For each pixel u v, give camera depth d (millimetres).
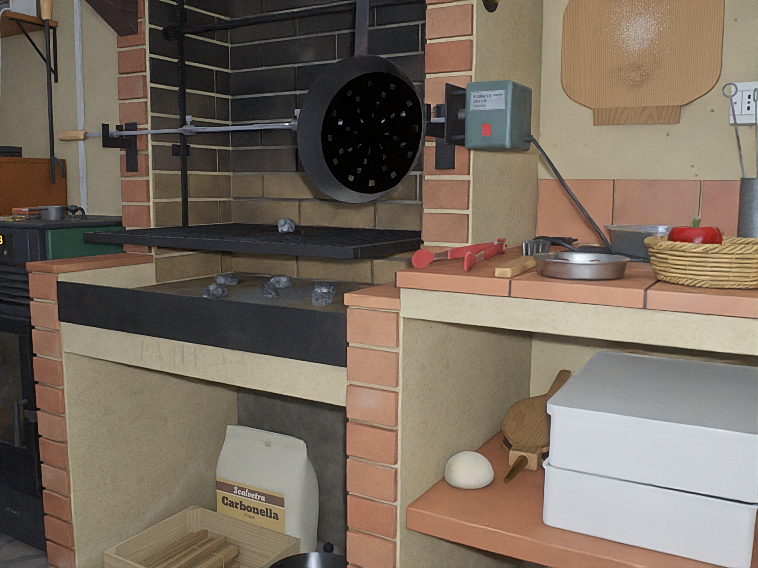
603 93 1524
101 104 2383
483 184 1366
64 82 2468
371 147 1136
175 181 1798
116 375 1691
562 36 1556
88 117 2424
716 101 1452
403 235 1498
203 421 1964
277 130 1885
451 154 1315
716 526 977
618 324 938
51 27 2442
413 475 1192
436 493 1227
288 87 1849
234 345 1287
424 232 1366
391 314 1109
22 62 2576
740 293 871
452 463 1265
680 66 1441
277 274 1937
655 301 894
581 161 1605
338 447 1914
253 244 1313
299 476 1804
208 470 1995
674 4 1434
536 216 1666
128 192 1766
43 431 1611
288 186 1885
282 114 1871
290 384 1242
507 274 999
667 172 1516
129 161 1747
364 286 1769
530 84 1563
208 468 1994
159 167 1750
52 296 1538
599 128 1577
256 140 1922
